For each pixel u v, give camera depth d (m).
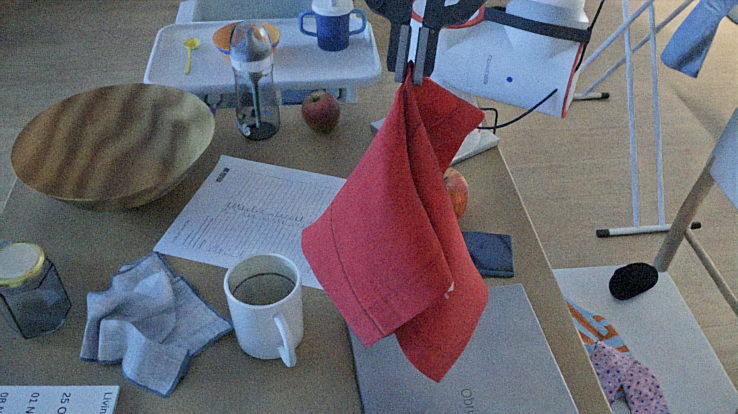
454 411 0.671
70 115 0.961
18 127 2.281
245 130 1.026
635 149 2.006
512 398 0.687
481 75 0.910
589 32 0.865
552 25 0.856
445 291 0.470
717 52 3.021
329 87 1.163
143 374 0.695
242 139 1.048
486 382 0.700
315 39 1.292
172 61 1.202
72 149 0.954
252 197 0.941
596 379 0.737
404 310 0.483
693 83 2.778
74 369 0.706
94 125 0.982
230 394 0.697
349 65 1.221
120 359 0.717
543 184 2.192
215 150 1.022
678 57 1.453
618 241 2.000
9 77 2.535
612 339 1.140
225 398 0.693
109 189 0.930
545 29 0.859
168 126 0.999
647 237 2.020
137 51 2.732
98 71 2.596
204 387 0.701
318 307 0.797
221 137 1.049
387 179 0.452
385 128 0.450
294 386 0.710
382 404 0.673
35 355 0.715
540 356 0.730
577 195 2.157
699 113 2.594
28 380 0.690
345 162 1.016
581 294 1.221
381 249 0.470
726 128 1.084
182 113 0.990
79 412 0.658
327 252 0.523
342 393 0.707
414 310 0.479
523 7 0.870
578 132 2.438
